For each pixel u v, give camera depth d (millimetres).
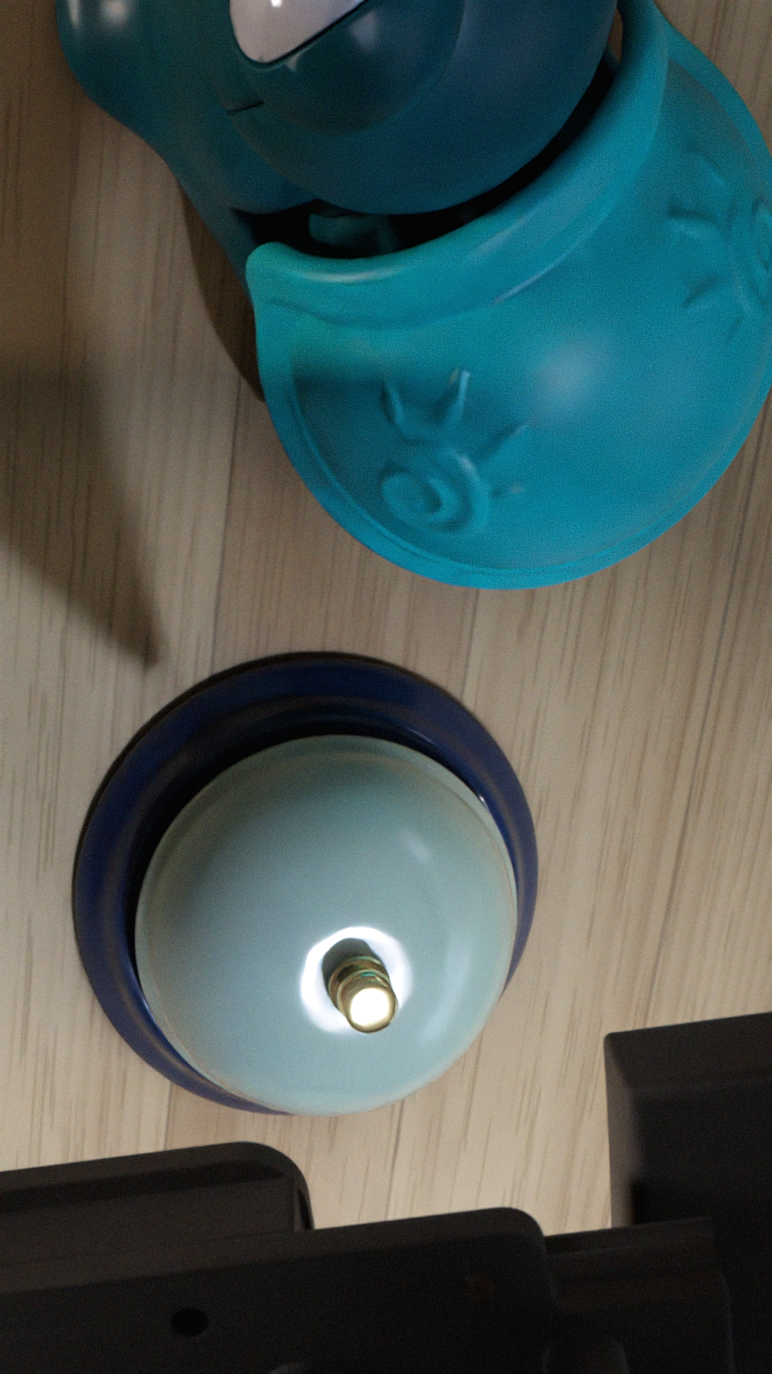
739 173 337
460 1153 464
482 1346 168
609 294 328
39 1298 167
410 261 322
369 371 340
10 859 424
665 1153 179
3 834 422
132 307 384
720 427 350
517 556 362
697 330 335
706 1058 178
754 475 410
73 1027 441
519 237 319
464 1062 455
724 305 336
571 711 426
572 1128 465
